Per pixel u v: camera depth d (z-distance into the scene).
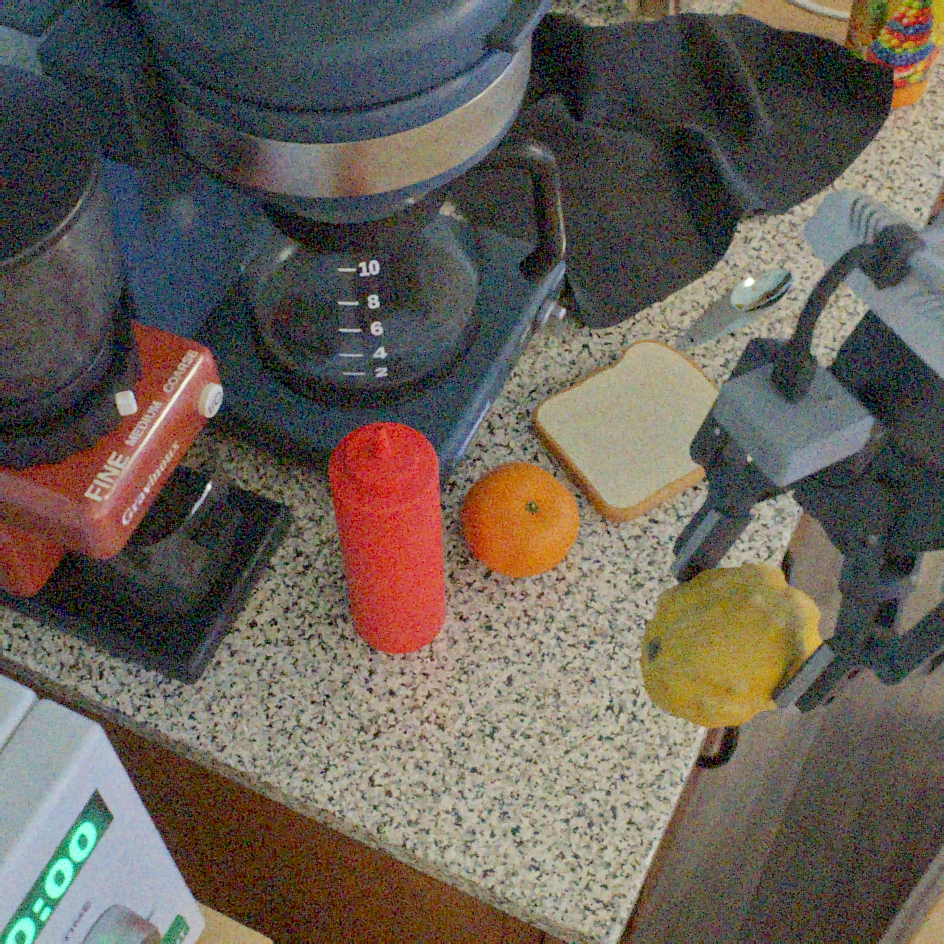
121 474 0.728
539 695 0.841
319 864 0.908
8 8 0.723
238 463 0.935
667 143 1.079
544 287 0.960
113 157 0.749
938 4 1.008
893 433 0.497
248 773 0.822
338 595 0.880
